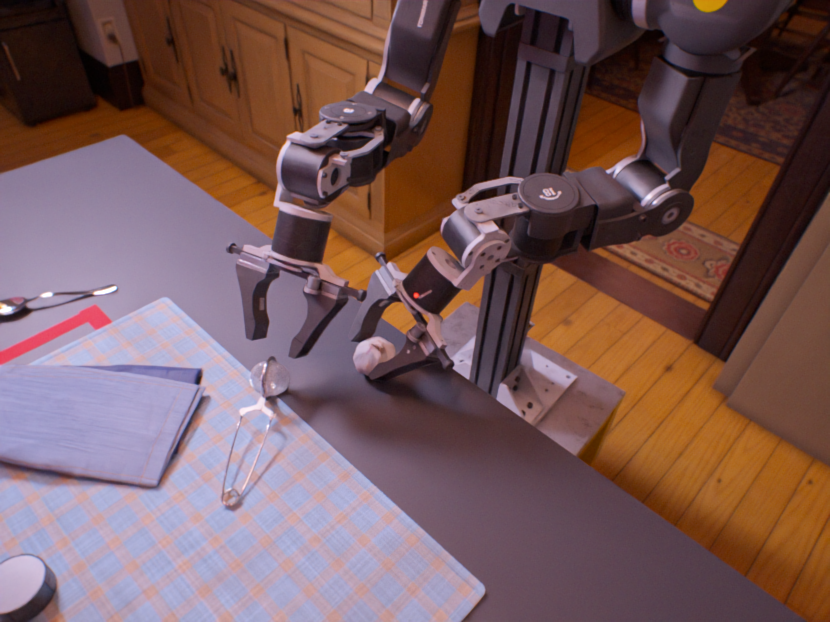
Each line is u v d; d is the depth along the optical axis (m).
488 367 1.008
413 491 0.625
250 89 2.195
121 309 0.803
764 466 1.570
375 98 0.732
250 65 2.120
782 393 1.584
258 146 2.350
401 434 0.676
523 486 0.635
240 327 0.787
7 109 2.764
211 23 2.174
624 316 1.962
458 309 1.255
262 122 2.246
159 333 0.770
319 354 0.758
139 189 1.010
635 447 1.595
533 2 0.614
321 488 0.621
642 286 2.068
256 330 0.678
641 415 1.673
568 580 0.566
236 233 0.933
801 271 1.471
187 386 0.692
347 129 0.651
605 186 0.656
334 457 0.648
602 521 0.610
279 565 0.562
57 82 2.652
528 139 0.730
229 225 0.948
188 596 0.539
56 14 2.525
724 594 0.563
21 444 0.622
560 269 2.126
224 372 0.727
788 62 3.437
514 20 0.701
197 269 0.868
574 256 2.175
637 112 3.058
